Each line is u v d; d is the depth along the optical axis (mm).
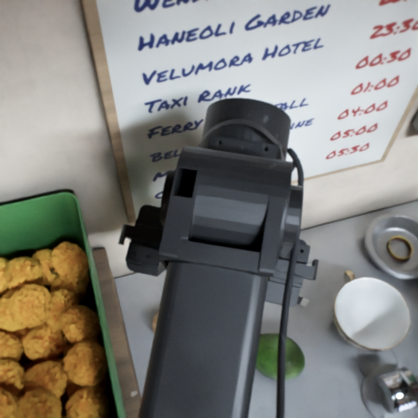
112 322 644
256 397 702
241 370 255
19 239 596
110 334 636
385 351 736
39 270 567
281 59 483
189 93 486
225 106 365
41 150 514
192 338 260
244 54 465
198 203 275
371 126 620
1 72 425
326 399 702
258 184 276
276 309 765
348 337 688
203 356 257
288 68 496
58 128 496
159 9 400
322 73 516
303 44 475
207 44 443
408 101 599
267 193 274
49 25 402
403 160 744
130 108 480
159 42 427
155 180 586
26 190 559
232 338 259
